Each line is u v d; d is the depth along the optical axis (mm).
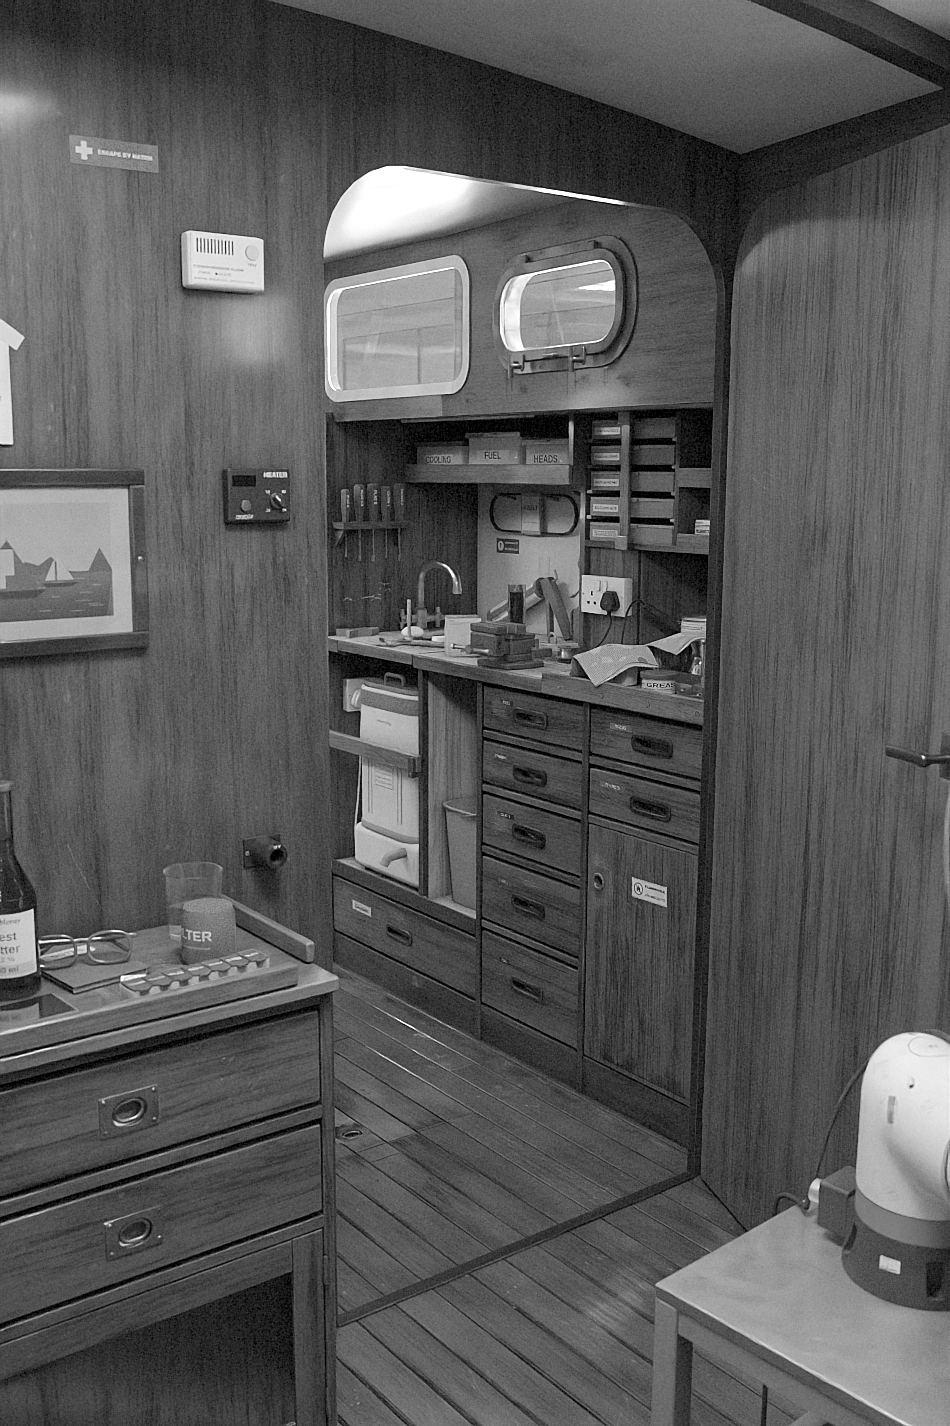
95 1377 1608
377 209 2976
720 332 2403
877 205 1924
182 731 1887
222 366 1845
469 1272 2346
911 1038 1453
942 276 1785
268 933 1829
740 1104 2471
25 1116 1505
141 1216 1608
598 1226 2496
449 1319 2217
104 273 1731
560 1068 3085
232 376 1856
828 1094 2163
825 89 2019
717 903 2533
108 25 1689
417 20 1863
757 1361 1358
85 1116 1548
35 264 1679
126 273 1748
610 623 3213
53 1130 1527
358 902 3700
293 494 1937
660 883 2766
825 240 2065
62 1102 1529
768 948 2342
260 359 1877
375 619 3779
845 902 2090
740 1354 1373
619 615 3196
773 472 2256
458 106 2008
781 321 2207
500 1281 2323
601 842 2895
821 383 2095
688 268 2497
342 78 1890
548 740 3000
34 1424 1569
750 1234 1544
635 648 2854
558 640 3629
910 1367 1311
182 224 1783
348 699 3730
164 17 1729
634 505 3152
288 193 1867
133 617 1807
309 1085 1727
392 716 3500
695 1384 2059
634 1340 2165
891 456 1920
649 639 3227
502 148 2065
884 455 1936
